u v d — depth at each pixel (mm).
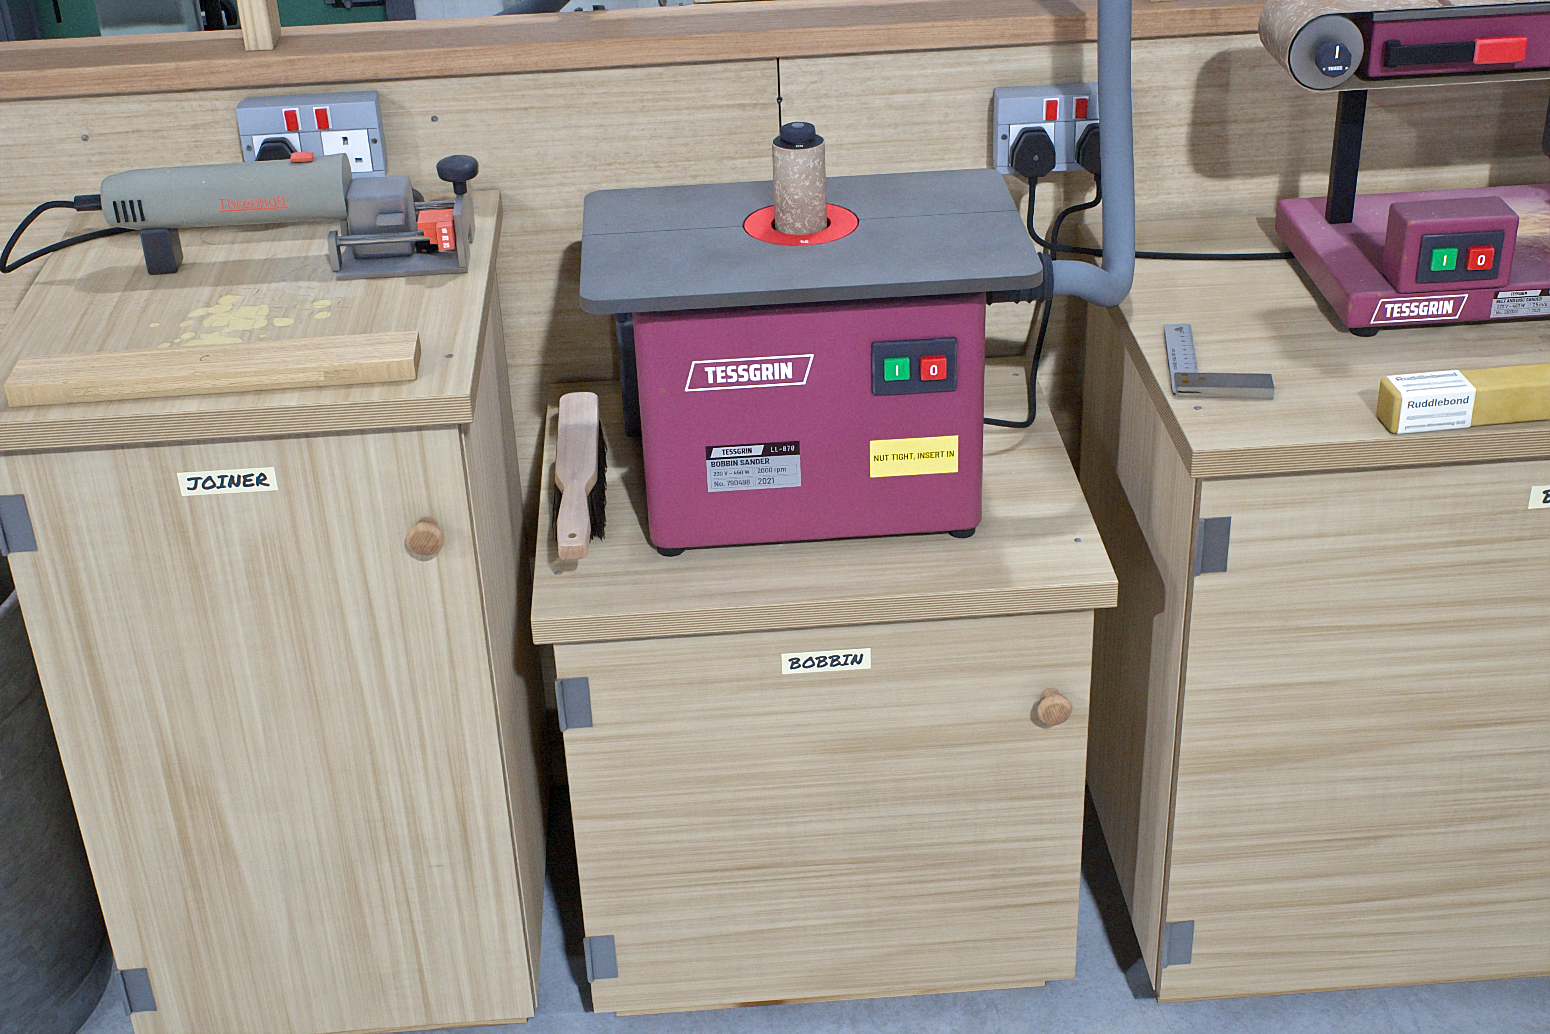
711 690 1975
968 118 2207
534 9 2387
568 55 2132
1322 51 1872
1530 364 1923
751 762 2023
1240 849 2067
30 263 2225
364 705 1959
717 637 1944
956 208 1947
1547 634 1954
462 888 2082
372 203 1995
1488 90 2228
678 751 2010
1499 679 1978
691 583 1940
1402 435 1811
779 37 2136
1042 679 1993
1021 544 1980
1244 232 2227
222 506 1839
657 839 2065
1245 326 2019
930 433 1924
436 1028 2270
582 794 2030
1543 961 2173
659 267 1849
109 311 1957
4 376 1839
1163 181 2258
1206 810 2039
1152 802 2131
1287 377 1918
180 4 2308
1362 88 1919
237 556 1866
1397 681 1971
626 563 1976
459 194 2019
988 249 1857
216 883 2058
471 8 4700
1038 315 2332
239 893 2067
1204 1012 2251
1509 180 2284
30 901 2162
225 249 2083
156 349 1825
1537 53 1919
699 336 1858
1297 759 2013
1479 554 1902
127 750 1968
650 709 1982
